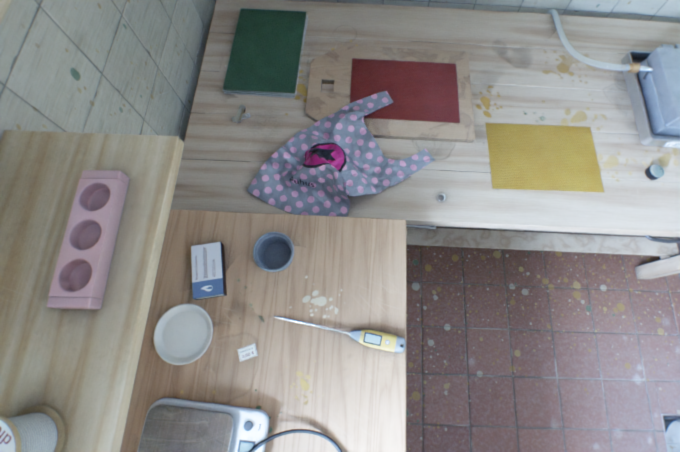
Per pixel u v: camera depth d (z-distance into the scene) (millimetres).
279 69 1002
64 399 378
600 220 903
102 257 409
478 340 1591
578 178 937
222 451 630
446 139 954
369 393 696
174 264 768
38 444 339
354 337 715
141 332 413
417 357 1565
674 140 924
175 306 725
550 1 1147
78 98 633
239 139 957
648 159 961
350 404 689
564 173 940
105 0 686
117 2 720
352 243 790
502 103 1008
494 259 1708
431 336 1594
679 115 889
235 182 917
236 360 710
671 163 958
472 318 1621
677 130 938
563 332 1608
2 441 310
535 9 1178
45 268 421
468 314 1626
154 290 750
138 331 407
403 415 684
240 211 893
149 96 850
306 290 756
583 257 1721
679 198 926
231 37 1065
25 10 519
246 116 970
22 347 393
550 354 1577
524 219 900
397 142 962
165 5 898
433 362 1560
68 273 410
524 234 1531
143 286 417
